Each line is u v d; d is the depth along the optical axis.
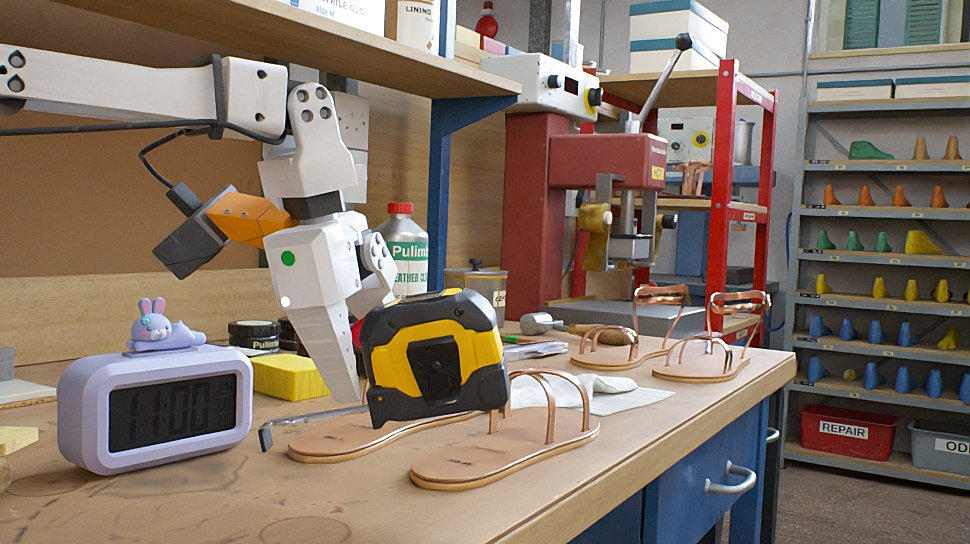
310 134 0.410
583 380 0.869
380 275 0.464
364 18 1.170
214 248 0.440
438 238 1.570
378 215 1.596
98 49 1.071
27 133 0.336
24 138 0.997
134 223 1.135
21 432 0.627
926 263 3.463
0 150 0.973
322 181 0.415
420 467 0.586
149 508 0.505
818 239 3.704
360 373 0.956
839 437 3.692
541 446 0.654
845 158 3.883
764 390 1.100
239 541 0.461
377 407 0.457
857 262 3.873
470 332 0.450
